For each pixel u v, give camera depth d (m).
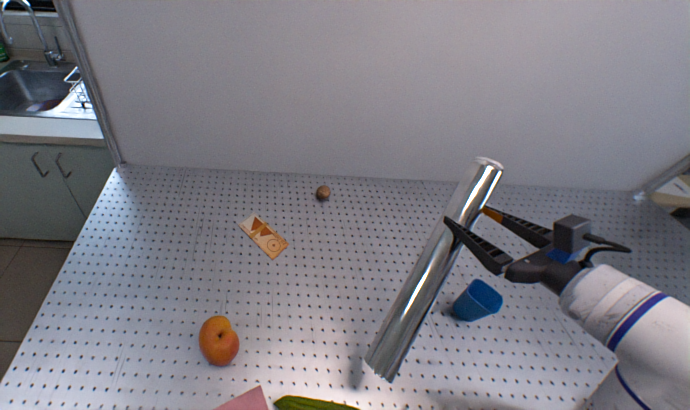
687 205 1.173
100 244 0.828
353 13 0.697
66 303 0.710
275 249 0.834
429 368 0.641
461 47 0.741
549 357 0.665
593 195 1.039
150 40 0.758
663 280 0.813
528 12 0.682
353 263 0.815
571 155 0.959
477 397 0.607
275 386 0.608
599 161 0.972
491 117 0.874
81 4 0.706
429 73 0.790
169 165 1.059
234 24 0.724
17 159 1.206
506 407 0.597
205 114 0.905
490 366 0.648
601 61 0.751
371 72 0.794
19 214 1.463
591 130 0.892
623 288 0.381
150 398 0.586
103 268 0.777
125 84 0.846
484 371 0.641
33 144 1.148
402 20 0.704
